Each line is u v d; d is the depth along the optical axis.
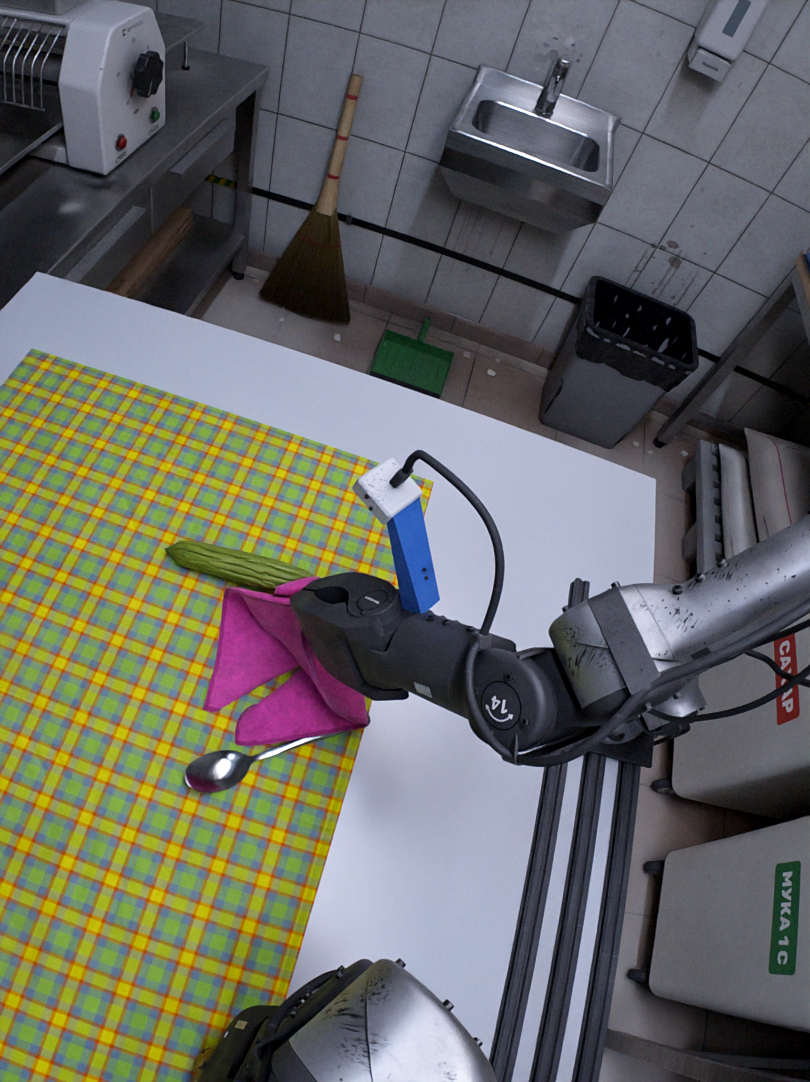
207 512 0.778
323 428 0.881
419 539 0.481
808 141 1.425
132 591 0.707
